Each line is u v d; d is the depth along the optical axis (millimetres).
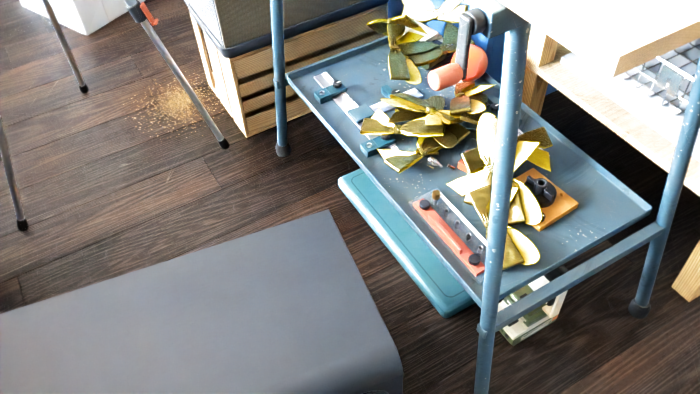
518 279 1009
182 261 974
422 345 1217
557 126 1623
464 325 1243
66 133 1681
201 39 1648
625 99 1263
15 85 1833
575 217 1091
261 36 1458
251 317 902
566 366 1176
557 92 1715
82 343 884
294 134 1642
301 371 842
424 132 1183
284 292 928
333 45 1589
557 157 1191
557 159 1187
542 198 1091
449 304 1236
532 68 1389
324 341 871
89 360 866
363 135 1254
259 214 1460
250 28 1431
